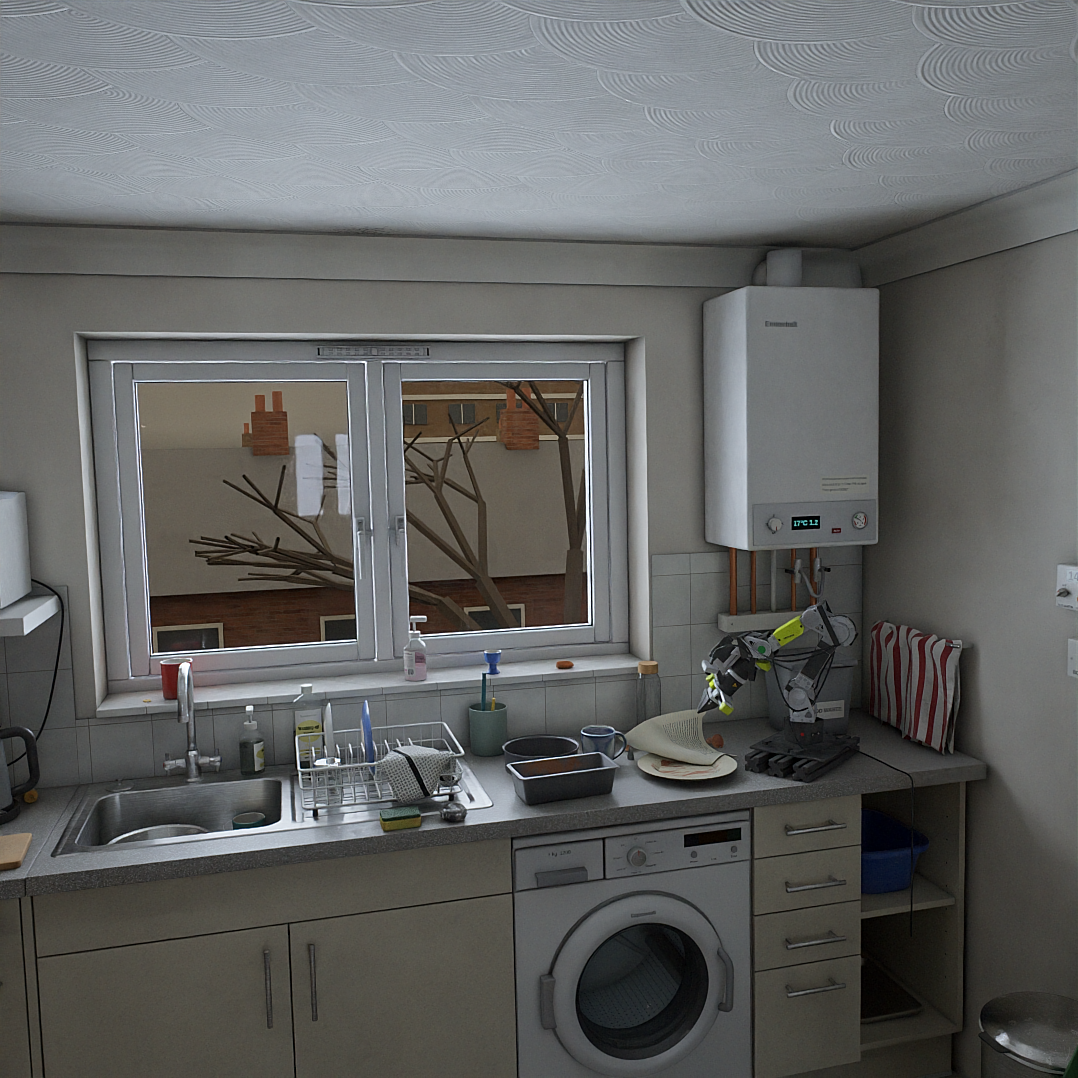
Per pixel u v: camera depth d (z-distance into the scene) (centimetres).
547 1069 239.8
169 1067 216.3
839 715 286.2
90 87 152.5
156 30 132.7
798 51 144.8
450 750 258.6
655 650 297.7
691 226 258.9
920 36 140.4
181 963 215.3
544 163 198.7
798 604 308.7
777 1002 253.7
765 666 264.5
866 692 314.8
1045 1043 210.5
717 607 301.8
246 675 285.3
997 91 163.3
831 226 262.8
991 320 253.0
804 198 232.0
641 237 271.2
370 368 287.7
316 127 173.6
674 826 243.3
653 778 254.1
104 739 260.2
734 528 279.3
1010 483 249.0
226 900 216.7
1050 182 219.2
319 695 272.2
